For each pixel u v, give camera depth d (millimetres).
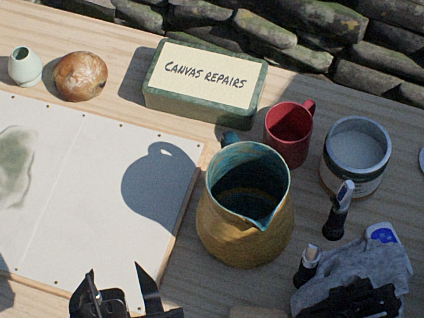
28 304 1266
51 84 1476
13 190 1342
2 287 1279
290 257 1308
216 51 1436
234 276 1292
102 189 1346
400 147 1409
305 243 1320
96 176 1358
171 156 1377
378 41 2176
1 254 1286
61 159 1374
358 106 1451
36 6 1569
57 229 1309
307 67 2321
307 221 1339
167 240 1300
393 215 1344
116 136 1396
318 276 1231
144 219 1319
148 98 1416
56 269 1274
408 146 1410
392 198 1360
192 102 1385
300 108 1343
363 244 1290
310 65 2288
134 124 1411
